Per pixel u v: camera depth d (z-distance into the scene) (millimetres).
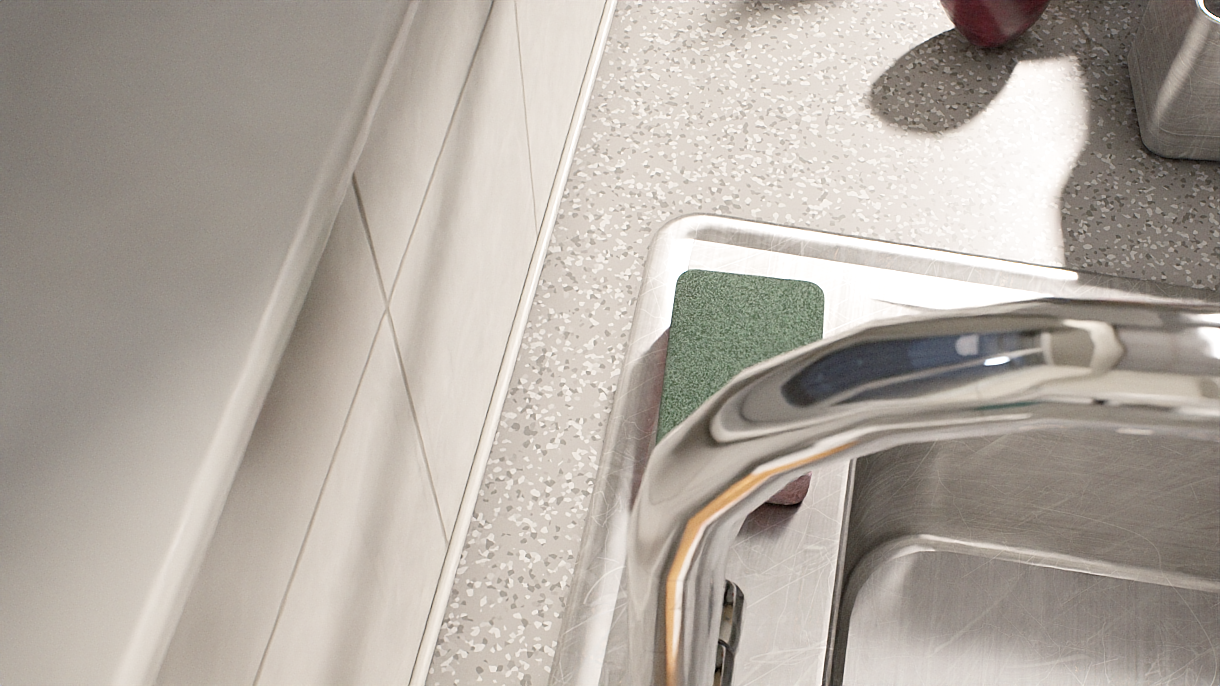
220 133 304
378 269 389
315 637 385
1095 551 739
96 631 244
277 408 328
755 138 655
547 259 610
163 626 249
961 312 231
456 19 428
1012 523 727
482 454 552
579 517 547
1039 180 656
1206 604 741
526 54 532
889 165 653
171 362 273
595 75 663
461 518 537
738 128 657
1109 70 697
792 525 550
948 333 229
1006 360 223
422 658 507
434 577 517
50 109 303
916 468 693
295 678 373
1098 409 223
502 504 547
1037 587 738
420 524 483
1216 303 621
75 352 273
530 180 576
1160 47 645
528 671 513
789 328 561
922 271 619
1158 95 645
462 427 524
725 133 655
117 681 240
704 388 543
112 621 245
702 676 347
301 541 361
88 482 259
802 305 567
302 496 356
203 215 292
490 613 523
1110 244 639
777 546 544
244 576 324
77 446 262
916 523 735
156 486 259
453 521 534
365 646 438
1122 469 678
